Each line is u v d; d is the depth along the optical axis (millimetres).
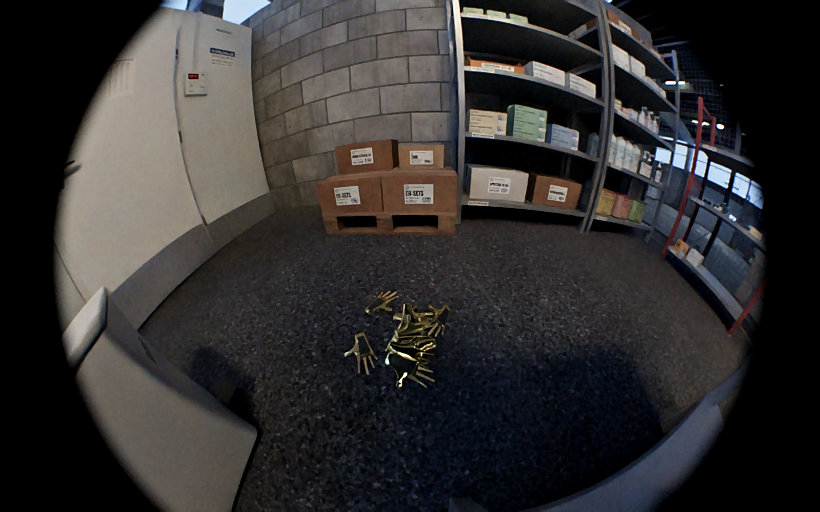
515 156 1326
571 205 1028
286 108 1224
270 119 1278
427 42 864
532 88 725
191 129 611
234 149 1101
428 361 451
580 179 1287
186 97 434
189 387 169
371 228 1134
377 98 1191
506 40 604
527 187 1140
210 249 988
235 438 177
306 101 1198
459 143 919
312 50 892
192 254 821
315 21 693
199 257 886
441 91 1119
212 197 997
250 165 1343
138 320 341
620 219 959
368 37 852
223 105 801
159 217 521
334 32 797
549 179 976
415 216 1276
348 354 473
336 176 1088
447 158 1436
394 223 1096
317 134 1389
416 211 998
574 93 583
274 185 1706
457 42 569
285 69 978
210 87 588
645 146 815
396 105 1219
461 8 553
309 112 1263
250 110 1112
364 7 645
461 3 498
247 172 1327
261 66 908
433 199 947
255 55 809
